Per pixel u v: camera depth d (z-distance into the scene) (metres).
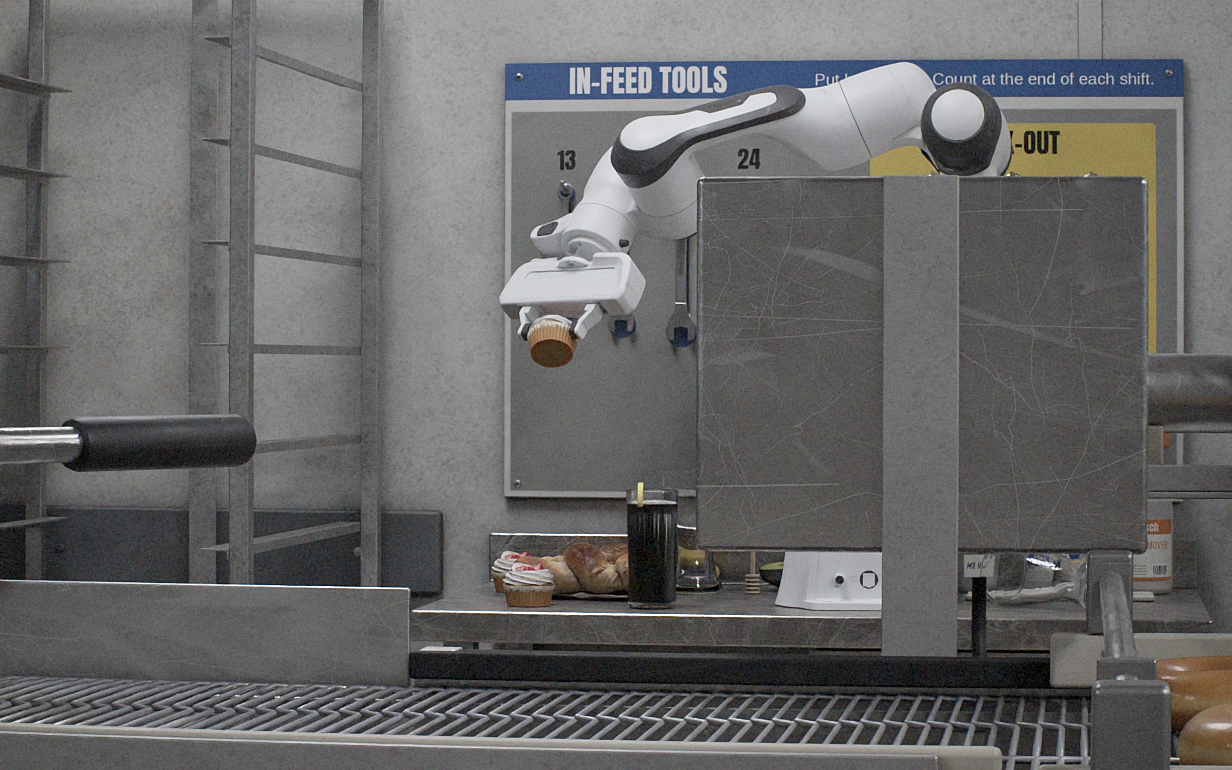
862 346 1.643
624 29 4.423
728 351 1.654
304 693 1.634
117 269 4.537
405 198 4.471
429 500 4.467
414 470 4.470
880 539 1.642
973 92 3.929
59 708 1.500
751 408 1.652
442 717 1.481
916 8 4.360
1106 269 1.624
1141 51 4.313
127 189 4.534
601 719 1.479
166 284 4.525
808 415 1.648
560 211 4.421
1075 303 1.626
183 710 1.509
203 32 4.429
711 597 4.137
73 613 1.653
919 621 1.633
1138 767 0.918
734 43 4.399
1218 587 4.298
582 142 4.416
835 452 1.646
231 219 3.724
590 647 4.432
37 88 4.399
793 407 1.649
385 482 4.476
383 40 4.476
